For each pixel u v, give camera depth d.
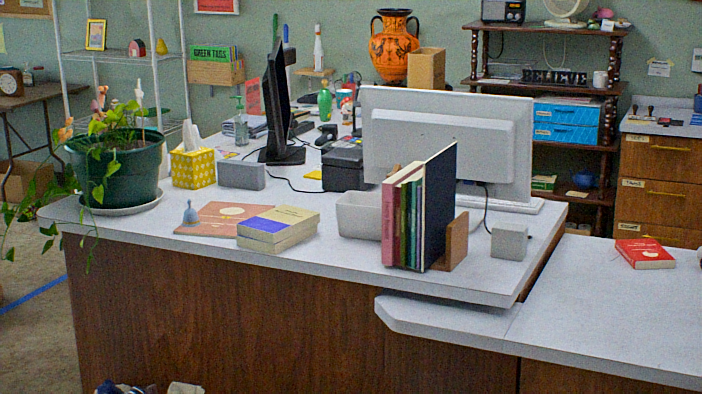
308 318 2.570
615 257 2.543
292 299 2.574
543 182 4.361
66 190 2.946
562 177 4.564
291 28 4.974
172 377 2.882
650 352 1.996
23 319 4.084
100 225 2.666
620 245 2.563
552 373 2.285
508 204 2.733
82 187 2.764
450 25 4.572
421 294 2.316
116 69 5.597
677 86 4.187
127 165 2.684
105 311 2.922
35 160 6.148
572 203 4.584
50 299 4.293
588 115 4.117
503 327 2.126
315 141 3.517
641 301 2.256
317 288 2.523
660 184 3.939
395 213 2.257
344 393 2.598
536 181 4.377
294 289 2.560
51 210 2.809
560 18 4.141
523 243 2.326
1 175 5.713
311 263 2.365
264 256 2.426
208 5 5.111
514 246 2.336
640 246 2.549
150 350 2.888
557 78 4.153
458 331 2.114
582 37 4.306
